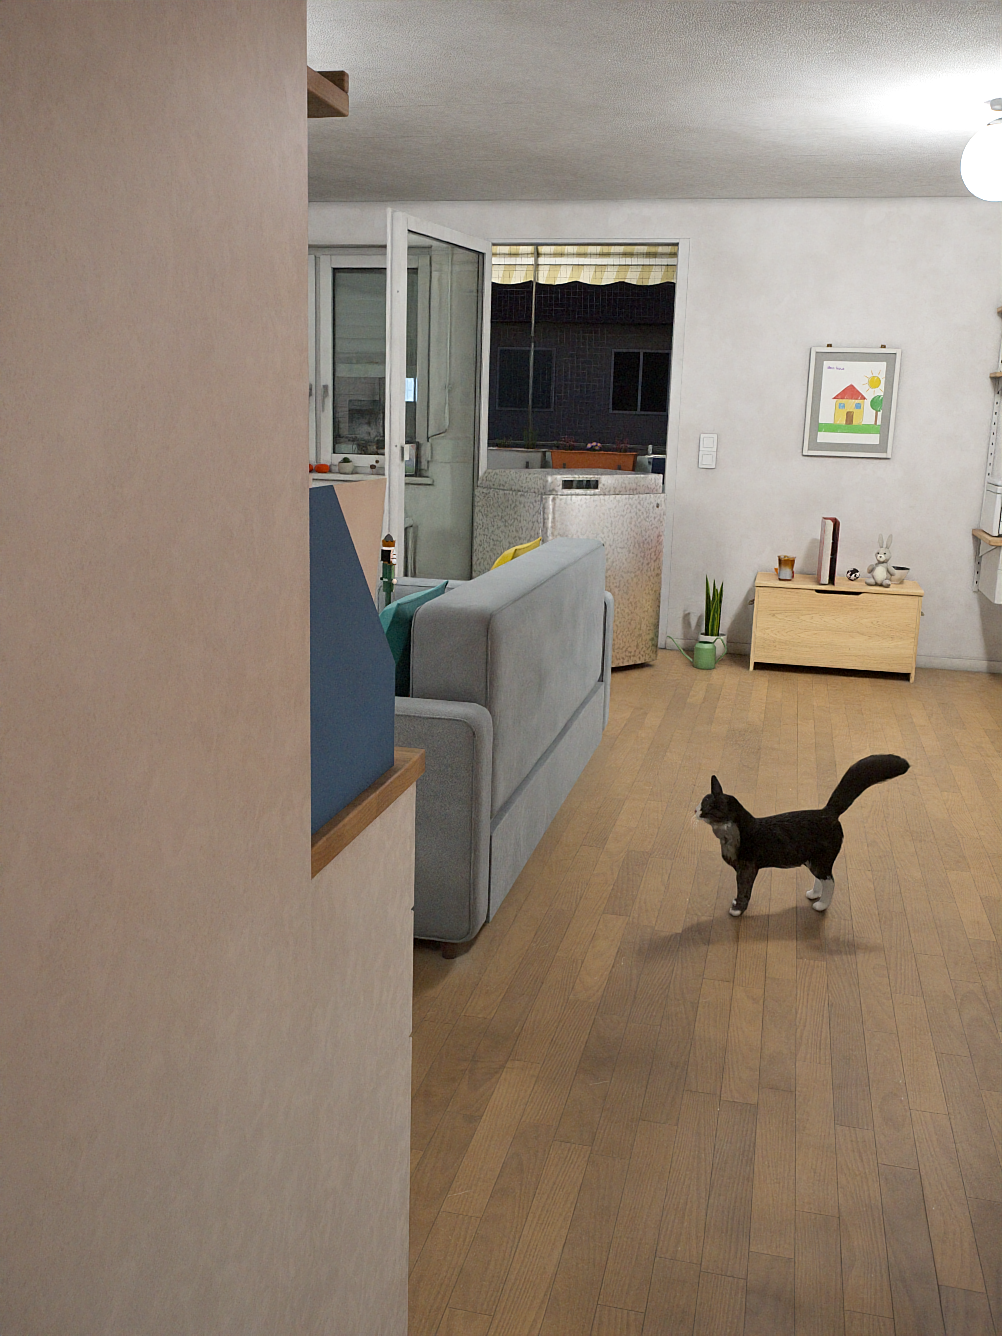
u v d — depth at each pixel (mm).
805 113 4409
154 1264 795
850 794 3187
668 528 6602
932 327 6099
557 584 3510
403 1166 1404
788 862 3169
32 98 579
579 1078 2377
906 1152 2168
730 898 3284
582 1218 1965
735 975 2834
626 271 8359
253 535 856
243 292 811
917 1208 2015
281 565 907
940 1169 2122
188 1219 839
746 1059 2465
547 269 8476
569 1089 2337
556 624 3468
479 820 2748
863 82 3981
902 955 2966
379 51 3796
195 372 755
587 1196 2020
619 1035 2545
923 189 5788
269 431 868
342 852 1117
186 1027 813
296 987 1004
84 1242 707
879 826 3902
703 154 5157
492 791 2915
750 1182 2070
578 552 4000
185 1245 838
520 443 8633
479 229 6510
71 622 645
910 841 3772
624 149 5106
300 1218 1056
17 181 573
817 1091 2356
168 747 759
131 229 672
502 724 2923
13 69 564
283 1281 1027
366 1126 1254
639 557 5995
